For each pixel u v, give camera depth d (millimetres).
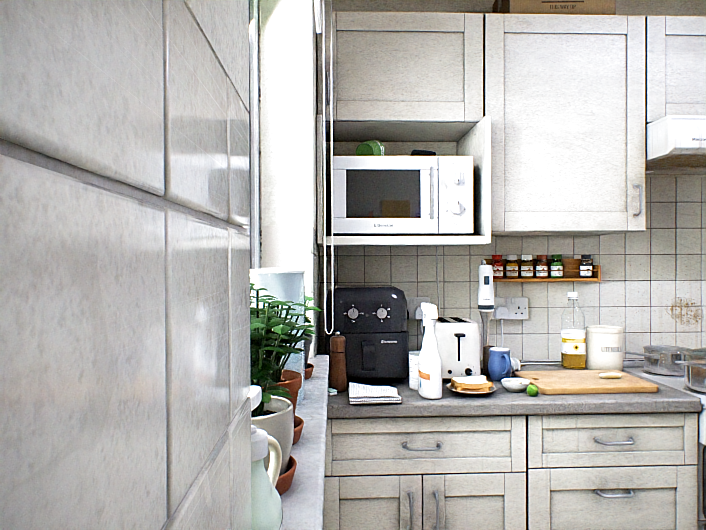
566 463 1546
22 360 91
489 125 1712
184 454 190
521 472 1544
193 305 203
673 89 1825
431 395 1541
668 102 1824
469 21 1786
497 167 1794
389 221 1715
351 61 1778
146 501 151
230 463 278
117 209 132
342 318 1709
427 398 1550
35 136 96
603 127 1816
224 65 264
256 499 369
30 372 94
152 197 164
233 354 284
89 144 117
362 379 1763
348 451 1526
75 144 111
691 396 1568
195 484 209
